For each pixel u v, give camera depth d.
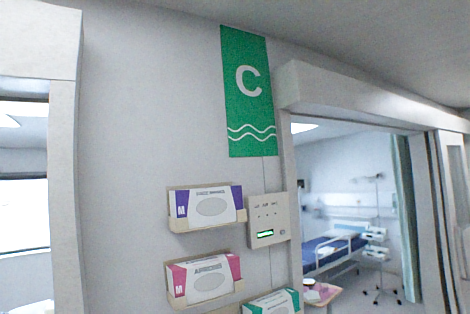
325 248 3.667
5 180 3.060
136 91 0.760
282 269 0.961
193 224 0.722
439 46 1.205
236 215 0.801
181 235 0.775
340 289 1.942
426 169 1.984
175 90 0.830
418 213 2.037
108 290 0.635
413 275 2.063
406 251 2.128
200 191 0.748
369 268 4.051
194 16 0.907
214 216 0.760
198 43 0.901
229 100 0.933
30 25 0.494
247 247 0.895
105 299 0.626
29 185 3.219
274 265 0.943
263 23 1.003
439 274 1.867
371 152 4.120
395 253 3.661
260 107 1.007
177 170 0.799
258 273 0.904
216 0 0.836
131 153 0.729
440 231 1.872
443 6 0.884
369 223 3.959
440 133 1.938
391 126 1.652
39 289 3.114
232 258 0.772
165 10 0.846
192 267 0.702
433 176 2.056
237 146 0.924
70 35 0.538
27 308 2.135
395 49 1.239
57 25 0.524
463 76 1.677
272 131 1.023
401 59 1.365
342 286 3.544
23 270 3.052
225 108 0.925
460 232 1.812
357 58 1.360
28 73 0.483
